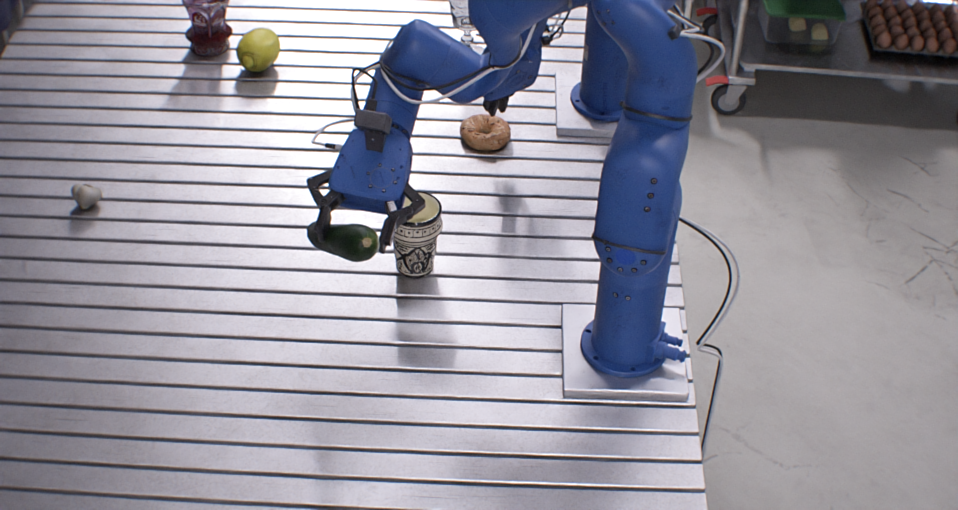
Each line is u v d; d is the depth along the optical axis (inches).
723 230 143.51
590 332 81.12
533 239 88.61
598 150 95.90
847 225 144.86
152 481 72.76
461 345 81.36
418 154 95.13
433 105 99.23
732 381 127.30
